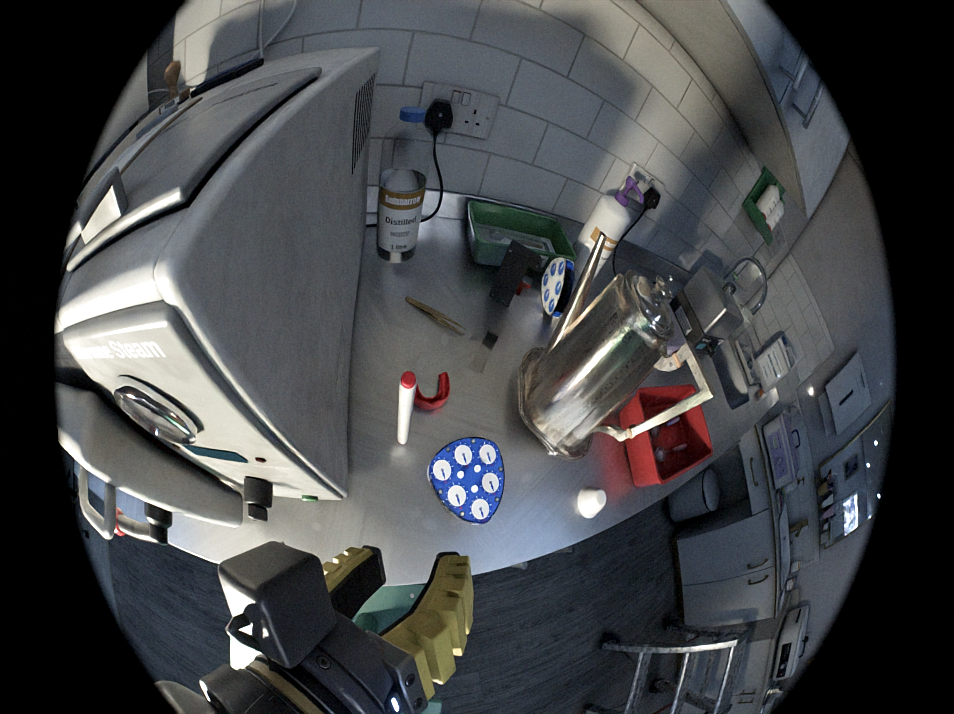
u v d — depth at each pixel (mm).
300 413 141
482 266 556
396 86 345
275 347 104
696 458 471
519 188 570
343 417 299
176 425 61
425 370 417
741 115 264
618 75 338
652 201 571
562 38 290
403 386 233
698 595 952
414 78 340
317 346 185
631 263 797
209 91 105
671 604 1115
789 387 815
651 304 232
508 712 710
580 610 1046
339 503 297
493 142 473
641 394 446
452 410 401
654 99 365
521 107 413
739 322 566
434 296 485
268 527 247
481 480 344
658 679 798
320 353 195
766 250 747
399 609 878
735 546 813
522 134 462
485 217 593
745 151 392
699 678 610
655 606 1100
